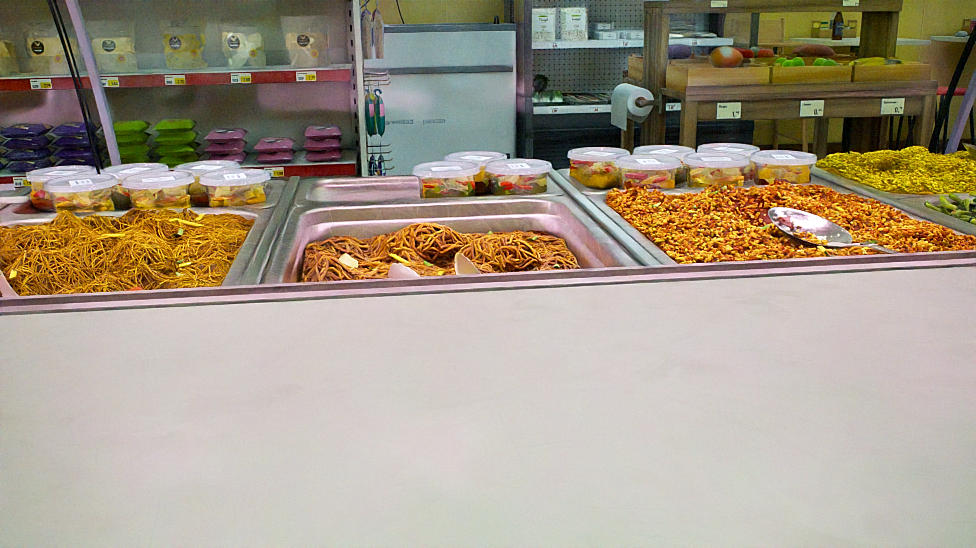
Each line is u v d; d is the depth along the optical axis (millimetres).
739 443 304
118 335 415
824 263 515
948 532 251
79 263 814
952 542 246
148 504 272
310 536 255
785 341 395
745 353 382
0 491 281
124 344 404
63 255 806
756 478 282
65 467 295
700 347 390
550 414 329
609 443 306
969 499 267
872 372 360
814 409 329
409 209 1064
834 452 297
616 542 250
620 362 375
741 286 471
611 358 379
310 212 1038
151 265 830
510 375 364
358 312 441
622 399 340
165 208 1069
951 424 315
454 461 296
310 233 1036
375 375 366
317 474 289
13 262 832
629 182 1131
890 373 359
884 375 357
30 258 782
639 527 257
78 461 299
